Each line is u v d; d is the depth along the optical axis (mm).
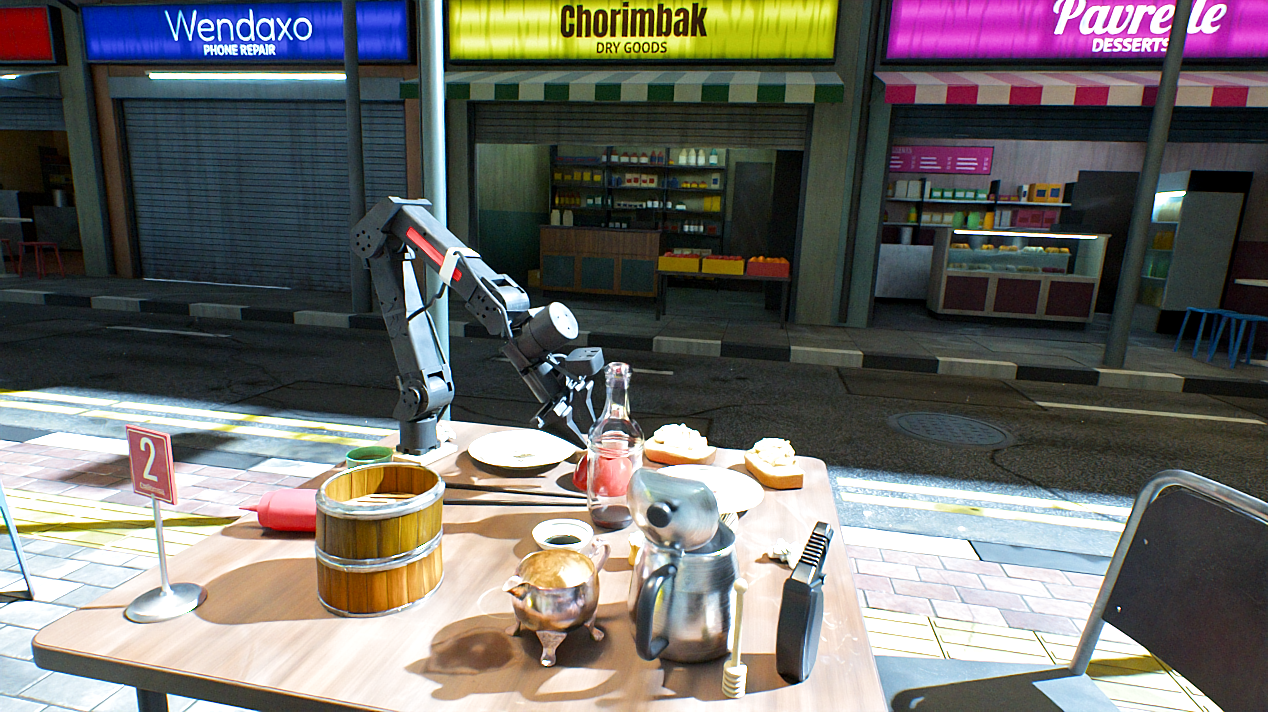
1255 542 839
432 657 617
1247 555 846
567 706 562
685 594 609
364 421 3631
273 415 3669
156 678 590
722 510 923
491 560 794
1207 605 885
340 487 738
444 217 2334
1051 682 1035
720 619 619
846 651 651
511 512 925
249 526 853
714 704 572
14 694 1549
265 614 671
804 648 587
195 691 584
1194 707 1667
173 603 668
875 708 575
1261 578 823
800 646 586
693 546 593
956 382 5192
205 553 783
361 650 623
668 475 586
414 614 682
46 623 1811
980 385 5123
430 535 705
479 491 991
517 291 1006
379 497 765
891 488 3002
